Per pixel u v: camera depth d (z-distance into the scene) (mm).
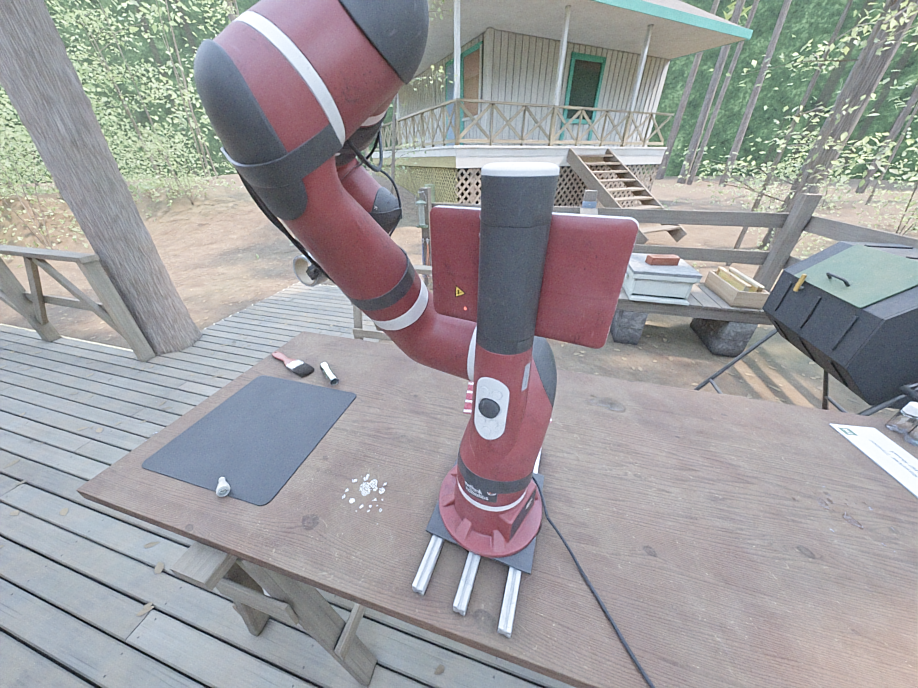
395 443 793
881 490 672
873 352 1175
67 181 1921
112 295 2229
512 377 415
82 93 1876
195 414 888
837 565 550
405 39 269
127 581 1185
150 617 1091
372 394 958
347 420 864
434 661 991
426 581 518
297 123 242
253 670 976
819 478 698
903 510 634
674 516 627
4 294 2660
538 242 331
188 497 670
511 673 972
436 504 652
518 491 519
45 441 1780
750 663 444
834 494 665
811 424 838
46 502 1462
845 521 615
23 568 1225
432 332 517
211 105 229
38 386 2217
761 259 2730
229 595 769
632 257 2668
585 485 687
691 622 484
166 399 2091
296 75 230
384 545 584
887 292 1168
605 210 2872
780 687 424
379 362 1108
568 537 594
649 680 426
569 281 368
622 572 543
